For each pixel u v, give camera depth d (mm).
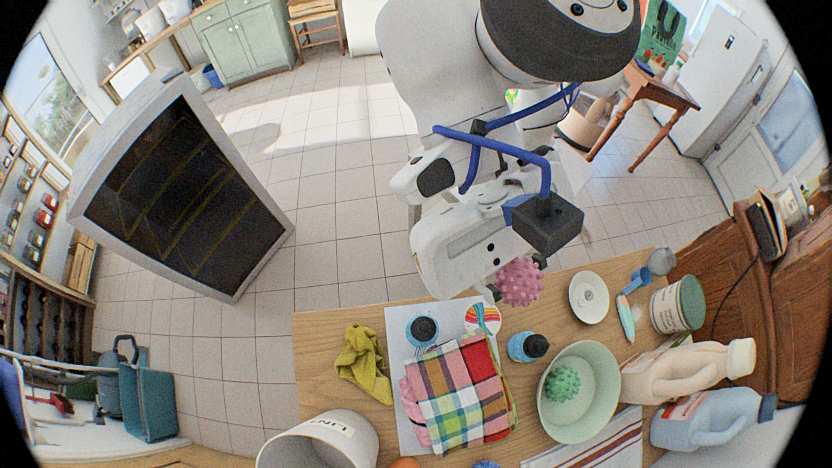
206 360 874
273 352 914
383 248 1107
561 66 97
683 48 1142
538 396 307
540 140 503
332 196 1222
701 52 741
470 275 240
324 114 1499
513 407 329
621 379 306
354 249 1105
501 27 97
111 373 589
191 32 1371
